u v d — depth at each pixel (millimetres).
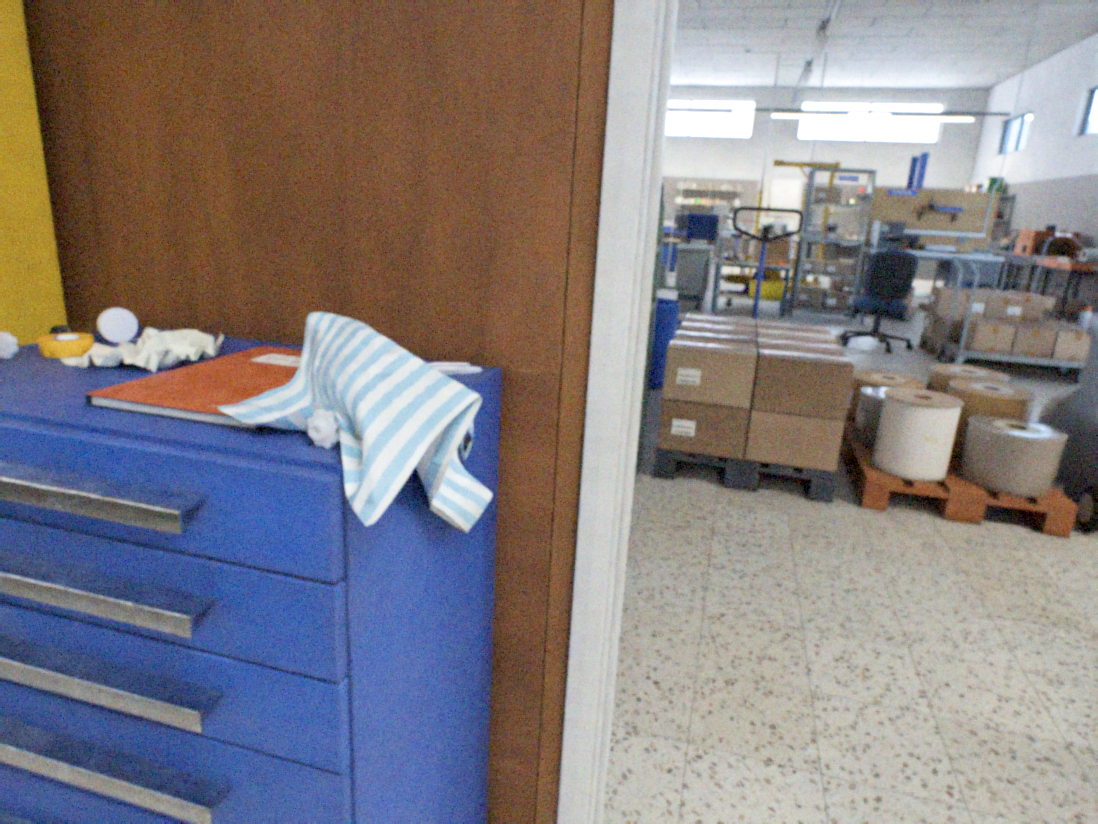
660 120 947
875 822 1471
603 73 910
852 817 1480
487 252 1014
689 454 3274
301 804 745
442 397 671
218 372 885
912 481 3023
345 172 1042
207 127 1084
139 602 690
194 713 704
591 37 903
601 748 1237
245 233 1114
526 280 1009
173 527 646
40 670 752
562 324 1012
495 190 988
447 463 726
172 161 1116
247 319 1154
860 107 15841
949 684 1926
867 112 14063
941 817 1492
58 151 1169
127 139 1128
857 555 2640
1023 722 1793
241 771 757
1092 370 3081
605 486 1045
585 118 931
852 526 2888
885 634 2144
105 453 691
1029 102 12687
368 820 787
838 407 3002
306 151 1050
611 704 1211
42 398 791
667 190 17315
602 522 1062
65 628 774
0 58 1020
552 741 1207
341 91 1011
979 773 1618
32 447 716
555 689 1178
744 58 13394
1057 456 2886
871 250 8236
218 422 734
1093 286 9543
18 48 1043
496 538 1133
